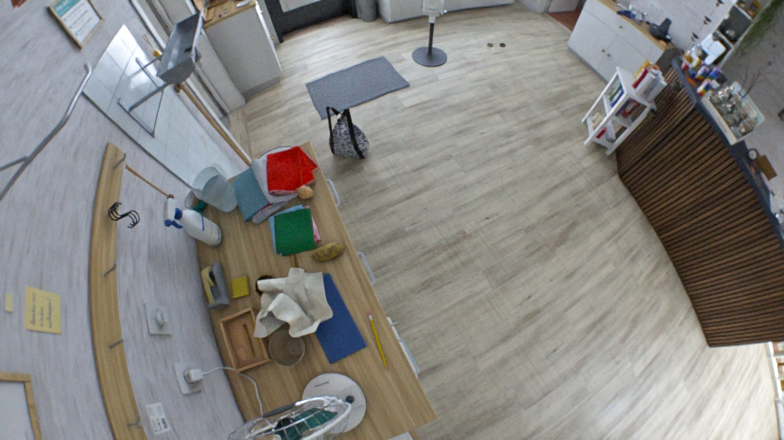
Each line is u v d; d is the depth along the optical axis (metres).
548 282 1.571
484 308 1.530
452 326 1.495
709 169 1.038
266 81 2.362
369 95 2.283
